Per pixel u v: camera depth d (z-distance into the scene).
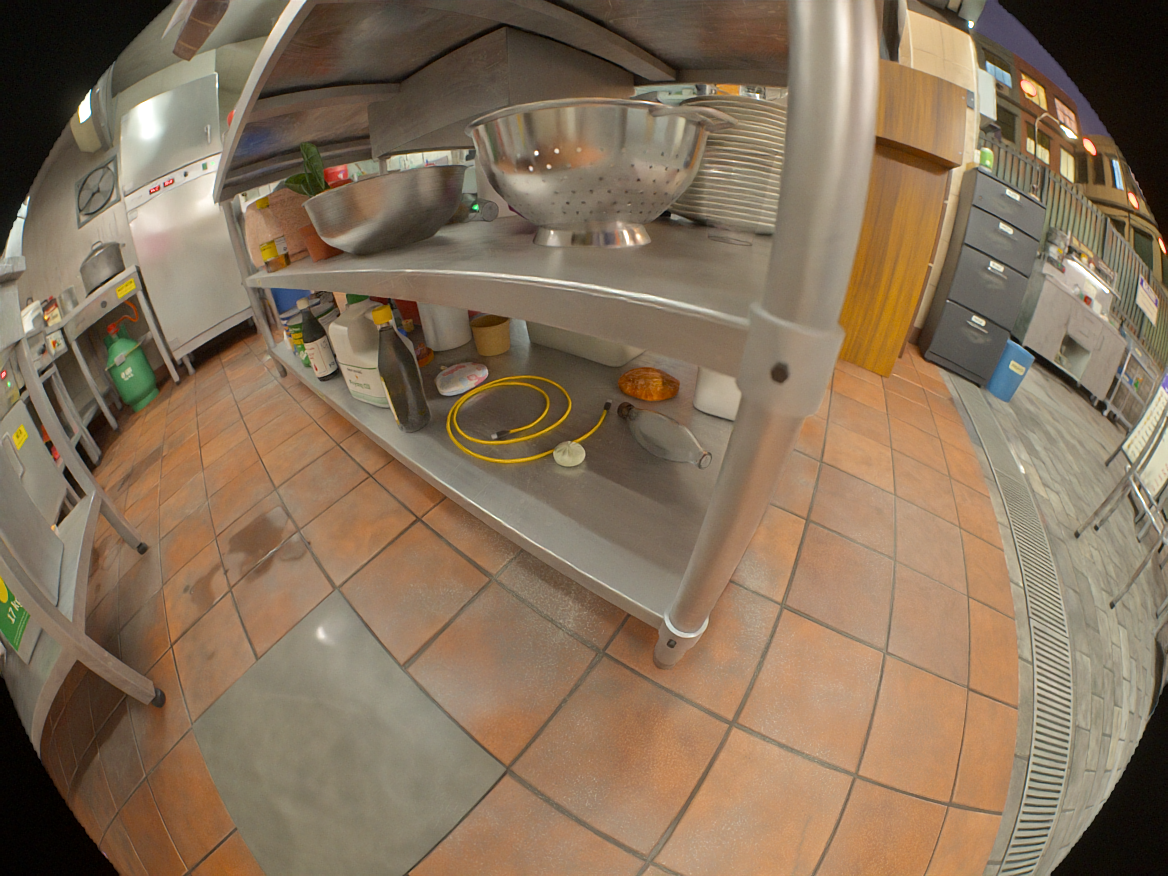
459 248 0.348
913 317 0.908
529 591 0.540
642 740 0.372
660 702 0.409
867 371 1.115
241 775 0.254
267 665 0.399
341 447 0.820
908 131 0.497
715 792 0.311
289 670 0.402
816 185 0.095
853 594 0.496
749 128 0.354
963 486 0.659
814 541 0.585
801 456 0.760
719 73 0.466
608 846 0.272
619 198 0.248
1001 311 0.860
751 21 0.239
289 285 0.530
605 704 0.411
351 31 0.199
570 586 0.547
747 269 0.249
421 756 0.345
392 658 0.447
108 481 0.721
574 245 0.296
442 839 0.267
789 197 0.107
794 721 0.364
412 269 0.279
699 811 0.296
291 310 0.922
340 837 0.237
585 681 0.436
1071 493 0.579
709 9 0.232
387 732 0.362
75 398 0.873
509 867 0.248
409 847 0.250
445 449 0.575
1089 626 0.257
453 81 0.400
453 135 0.599
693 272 0.225
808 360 0.138
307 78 0.279
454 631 0.486
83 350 0.850
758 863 0.231
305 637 0.449
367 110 0.523
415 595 0.527
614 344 0.722
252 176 0.690
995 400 1.046
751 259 0.289
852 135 0.076
